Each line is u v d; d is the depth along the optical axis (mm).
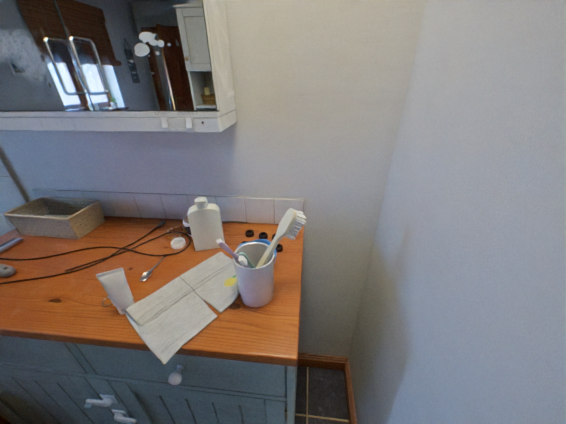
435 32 483
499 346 296
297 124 685
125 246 734
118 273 494
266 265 491
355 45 581
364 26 562
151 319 514
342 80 620
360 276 935
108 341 486
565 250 226
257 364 494
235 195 819
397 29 558
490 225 318
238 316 526
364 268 913
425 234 488
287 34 585
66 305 557
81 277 635
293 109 666
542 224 249
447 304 405
